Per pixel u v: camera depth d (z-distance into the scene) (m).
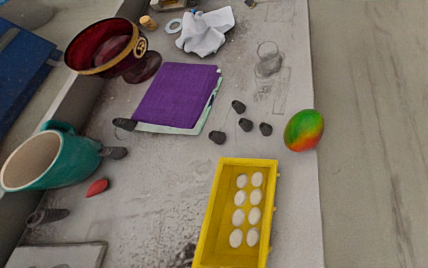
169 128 0.451
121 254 0.347
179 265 0.338
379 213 0.984
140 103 0.471
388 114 1.237
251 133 0.448
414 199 1.011
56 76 1.424
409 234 0.941
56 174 0.354
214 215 0.341
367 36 1.556
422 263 0.889
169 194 0.391
